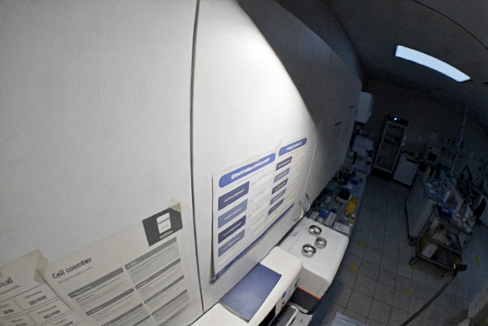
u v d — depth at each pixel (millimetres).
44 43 77
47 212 126
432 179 2611
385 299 1613
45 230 126
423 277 1749
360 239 2611
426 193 2287
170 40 173
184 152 247
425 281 1673
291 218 788
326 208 1762
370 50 2058
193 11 175
